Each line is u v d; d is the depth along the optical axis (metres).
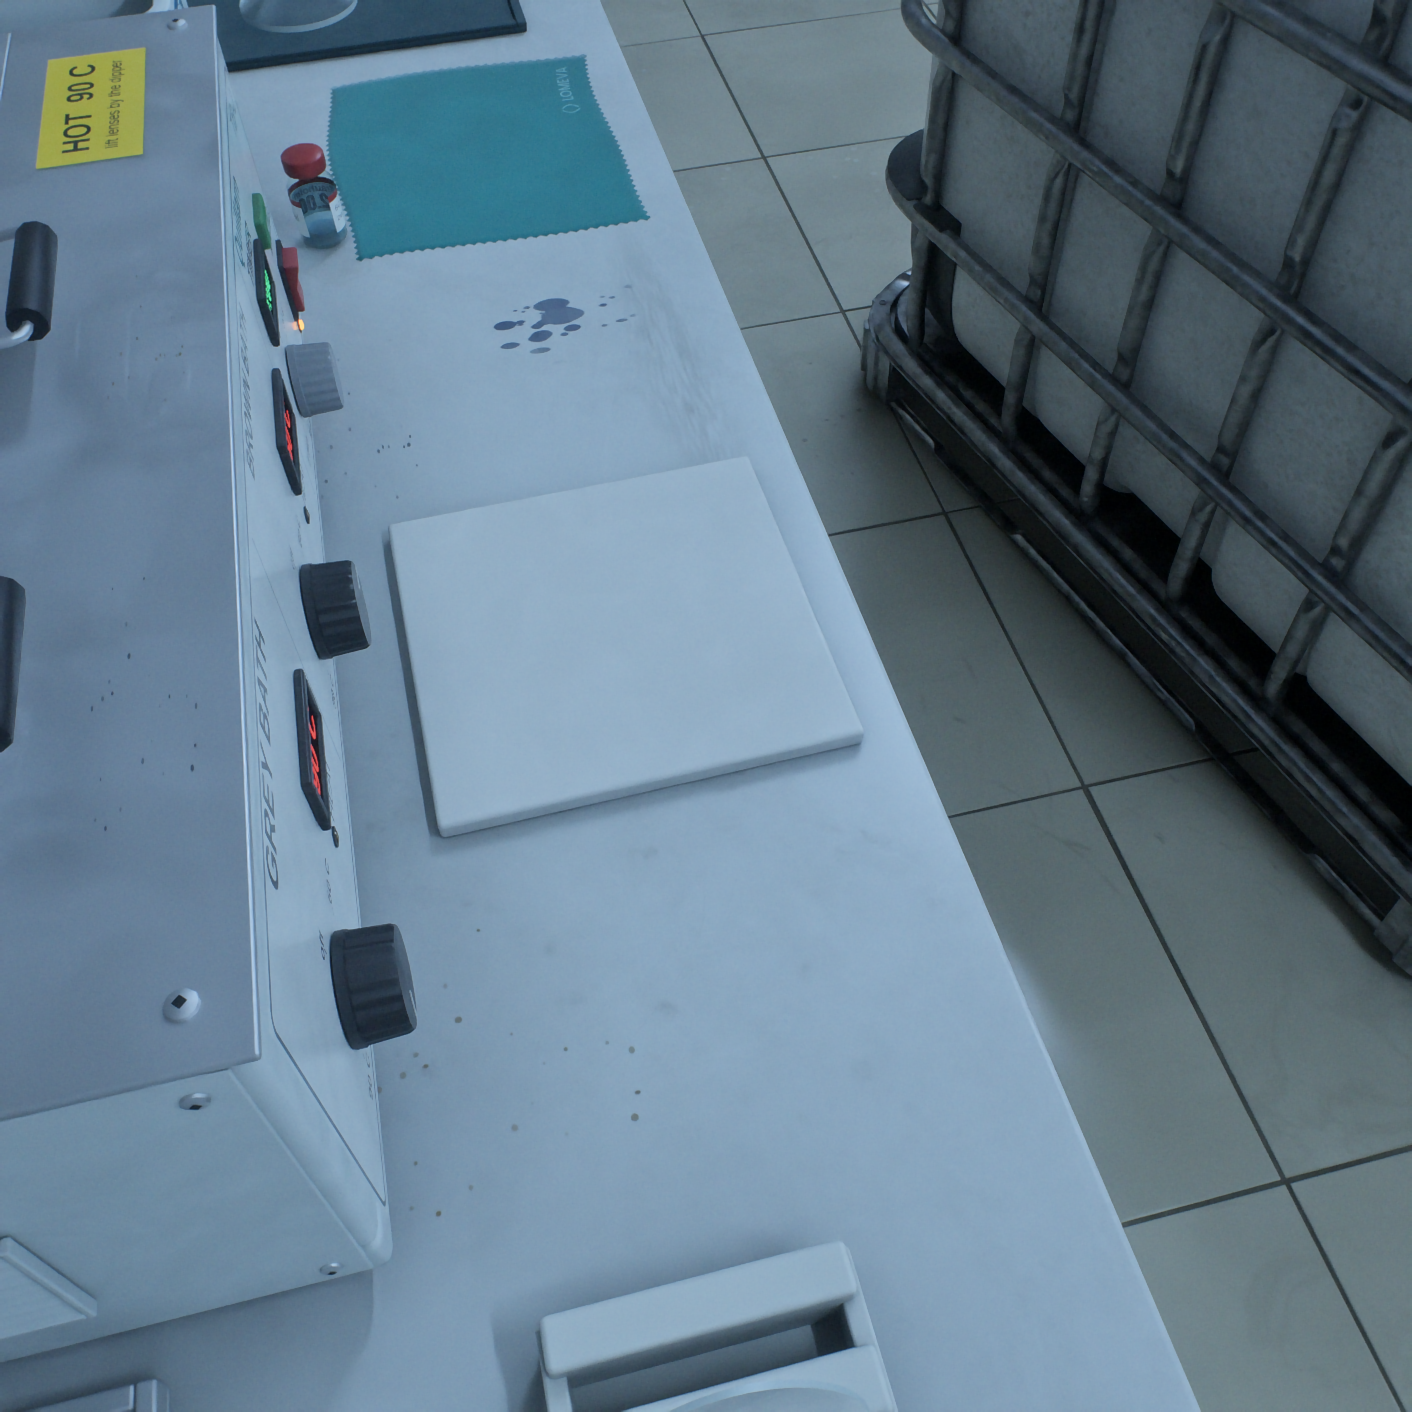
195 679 0.306
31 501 0.344
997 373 1.711
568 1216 0.379
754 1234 0.375
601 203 0.692
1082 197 1.419
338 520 0.553
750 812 0.461
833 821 0.458
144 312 0.392
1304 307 1.179
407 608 0.511
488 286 0.650
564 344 0.621
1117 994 1.371
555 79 0.771
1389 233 1.096
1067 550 1.756
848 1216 0.377
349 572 0.437
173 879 0.274
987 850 1.479
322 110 0.756
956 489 1.831
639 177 0.707
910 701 1.608
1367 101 1.056
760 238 2.205
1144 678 1.606
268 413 0.443
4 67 0.484
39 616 0.319
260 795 0.306
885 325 1.859
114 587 0.325
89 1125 0.257
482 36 0.803
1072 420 1.585
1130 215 1.363
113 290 0.399
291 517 0.446
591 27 0.810
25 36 0.498
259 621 0.350
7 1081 0.248
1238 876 1.452
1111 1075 1.318
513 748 0.470
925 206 1.663
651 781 0.462
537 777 0.462
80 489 0.346
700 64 2.562
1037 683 1.621
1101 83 1.330
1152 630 1.541
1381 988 1.369
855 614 0.516
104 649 0.313
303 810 0.357
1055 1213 0.377
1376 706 1.309
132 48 0.491
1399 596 1.229
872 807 0.461
